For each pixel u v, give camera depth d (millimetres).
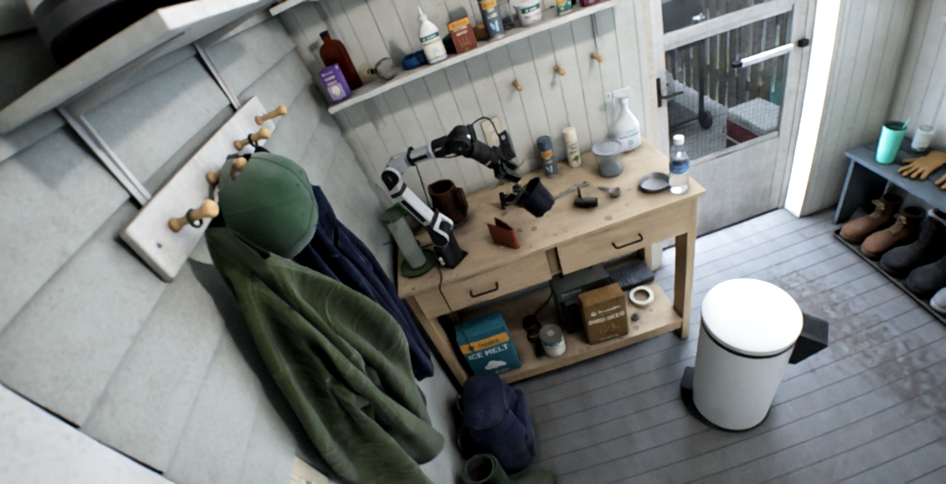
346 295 755
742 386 1264
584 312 1681
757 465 1354
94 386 378
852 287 1693
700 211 2154
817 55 1608
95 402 372
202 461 479
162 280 514
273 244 657
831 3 1437
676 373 1739
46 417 320
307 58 1379
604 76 1525
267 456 594
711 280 2027
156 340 481
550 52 1453
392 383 878
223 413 542
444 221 1415
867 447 1242
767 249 2032
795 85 1740
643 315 1840
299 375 686
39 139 405
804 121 1827
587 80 1530
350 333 774
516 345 1971
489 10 1187
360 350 790
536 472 1571
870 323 1545
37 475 295
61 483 311
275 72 1120
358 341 785
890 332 1483
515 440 1509
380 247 1546
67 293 388
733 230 2212
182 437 468
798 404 1445
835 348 1536
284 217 645
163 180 582
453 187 1529
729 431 1473
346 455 769
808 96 1746
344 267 904
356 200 1448
